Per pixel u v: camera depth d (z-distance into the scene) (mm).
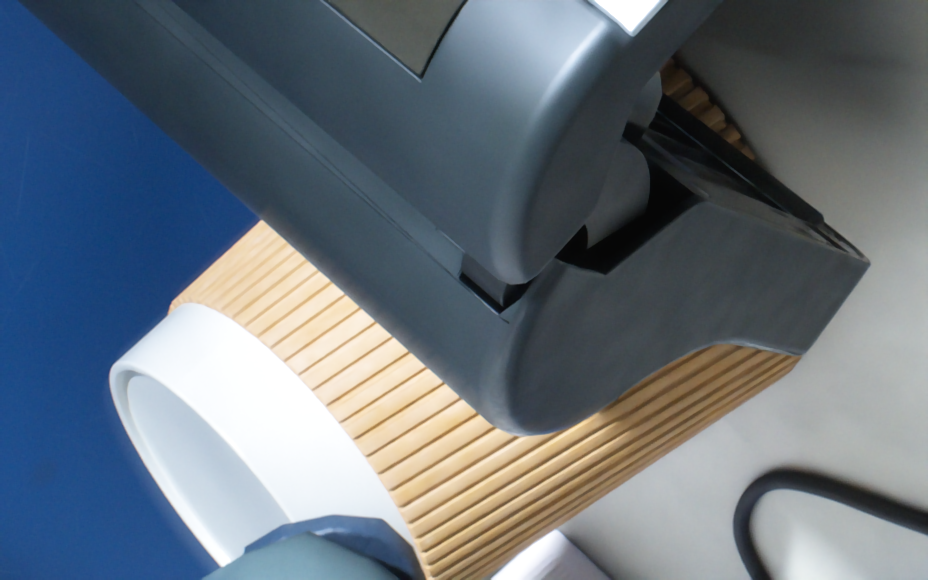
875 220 360
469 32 212
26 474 401
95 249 396
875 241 364
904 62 326
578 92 208
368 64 219
